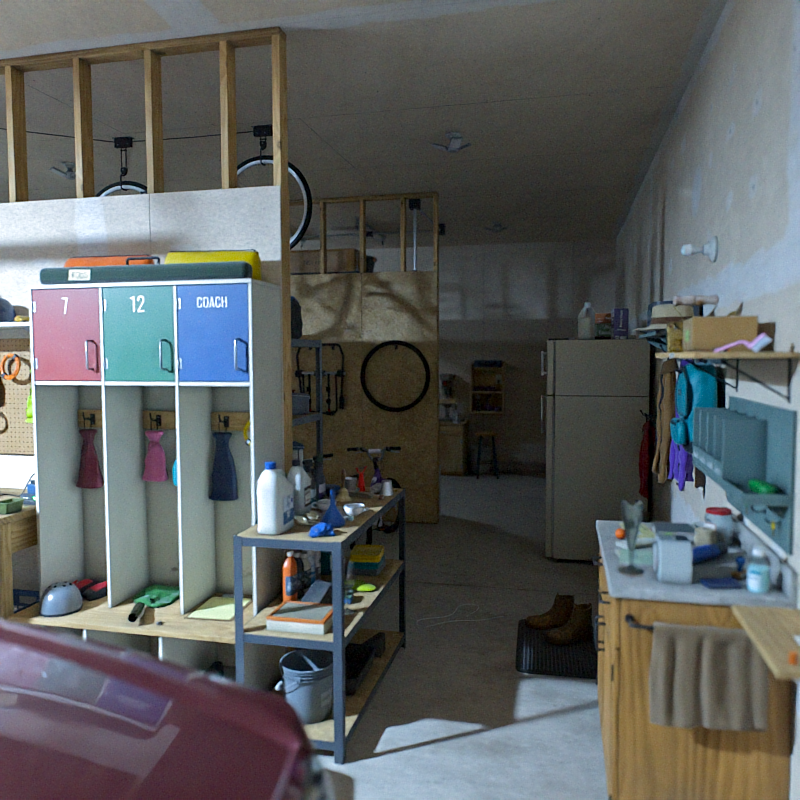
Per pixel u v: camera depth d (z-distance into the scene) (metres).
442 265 9.863
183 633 2.977
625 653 2.205
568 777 2.692
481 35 3.374
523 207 7.291
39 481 3.337
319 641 2.773
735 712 2.066
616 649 2.217
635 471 5.296
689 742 2.177
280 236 3.314
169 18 3.193
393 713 3.179
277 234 3.316
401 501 3.850
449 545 5.995
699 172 3.635
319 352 3.920
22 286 3.655
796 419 2.090
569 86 4.018
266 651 3.215
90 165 3.610
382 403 6.788
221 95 3.352
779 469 2.210
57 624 3.118
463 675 3.555
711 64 3.365
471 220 7.980
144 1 3.039
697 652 2.083
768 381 2.385
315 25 3.266
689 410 3.026
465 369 9.876
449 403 9.541
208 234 3.397
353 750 2.882
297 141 5.025
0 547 3.182
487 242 9.533
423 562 5.504
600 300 9.405
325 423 6.934
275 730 1.341
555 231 8.708
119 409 3.324
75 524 3.588
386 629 4.157
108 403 3.243
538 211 7.496
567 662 3.682
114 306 3.179
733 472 2.380
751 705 2.063
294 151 5.270
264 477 2.842
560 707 3.228
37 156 5.375
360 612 3.074
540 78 3.900
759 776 2.136
